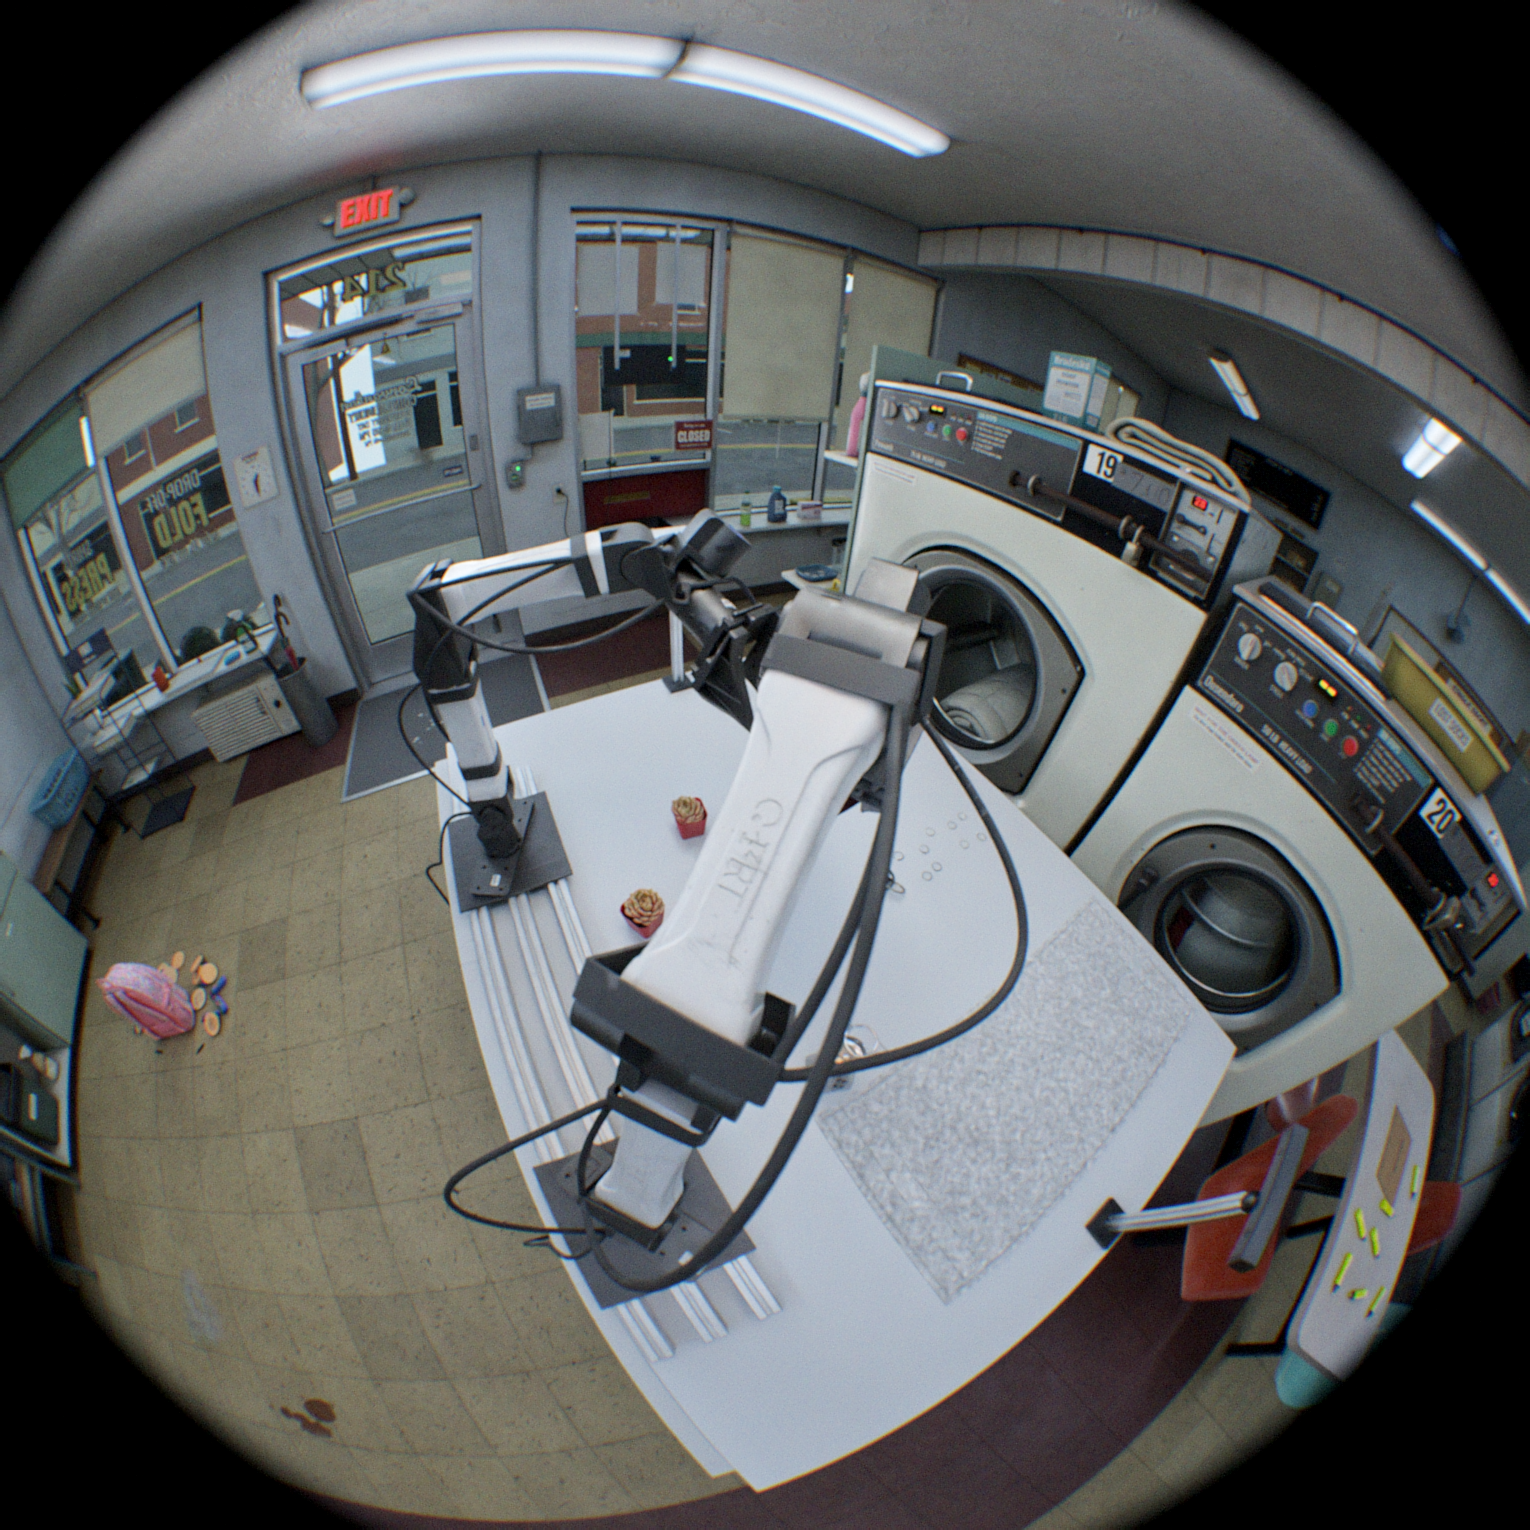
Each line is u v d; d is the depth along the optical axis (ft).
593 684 8.837
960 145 2.940
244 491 4.651
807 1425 0.619
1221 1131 2.980
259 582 5.716
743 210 5.550
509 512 7.785
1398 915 0.883
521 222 4.343
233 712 6.164
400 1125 3.290
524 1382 1.531
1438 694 0.806
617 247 5.482
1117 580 2.328
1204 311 4.996
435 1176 3.000
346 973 4.383
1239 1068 1.832
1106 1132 1.481
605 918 2.369
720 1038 0.586
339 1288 1.648
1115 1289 1.979
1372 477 5.808
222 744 6.257
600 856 2.647
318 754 7.028
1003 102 1.639
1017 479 2.559
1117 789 3.155
